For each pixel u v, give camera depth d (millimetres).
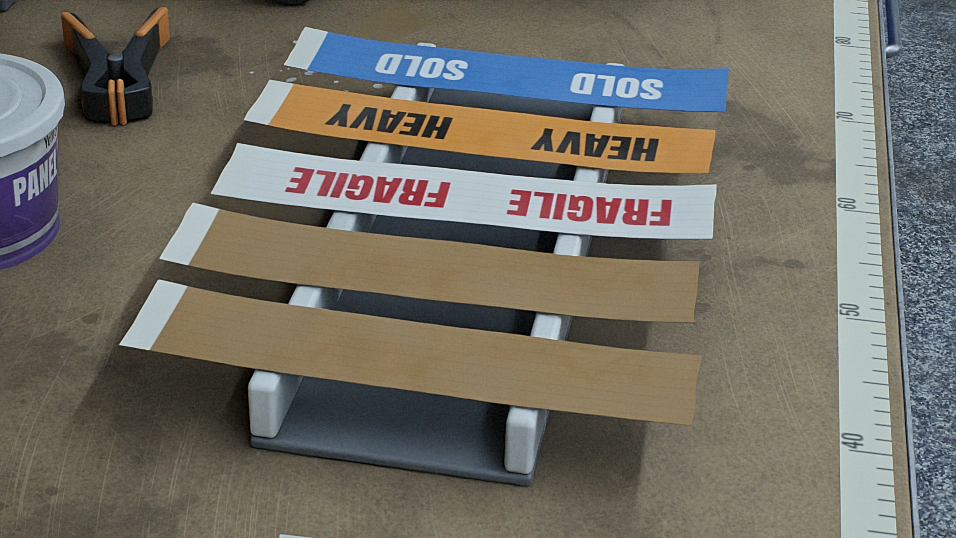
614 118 911
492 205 818
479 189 831
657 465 715
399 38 1048
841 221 882
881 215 888
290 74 1004
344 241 788
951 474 2113
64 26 1015
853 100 995
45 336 779
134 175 901
